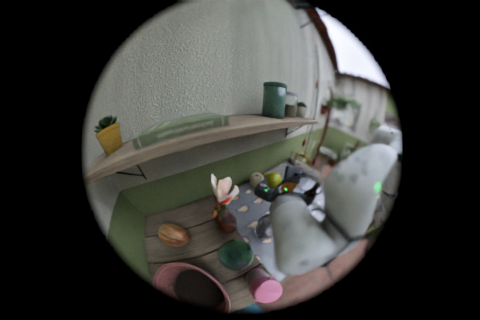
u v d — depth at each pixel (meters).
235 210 0.379
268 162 0.637
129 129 0.144
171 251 0.156
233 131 0.169
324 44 0.427
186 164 0.320
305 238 0.052
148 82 0.129
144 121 0.173
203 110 0.275
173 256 0.140
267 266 0.153
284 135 0.610
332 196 0.054
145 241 0.132
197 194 0.411
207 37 0.141
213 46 0.172
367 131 0.813
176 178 0.315
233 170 0.477
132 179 0.189
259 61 0.278
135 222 0.155
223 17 0.098
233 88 0.292
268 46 0.249
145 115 0.168
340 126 1.617
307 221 0.074
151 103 0.166
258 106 0.387
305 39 0.287
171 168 0.288
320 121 1.129
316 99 0.712
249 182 0.540
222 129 0.157
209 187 0.436
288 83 0.419
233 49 0.207
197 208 0.370
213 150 0.363
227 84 0.273
